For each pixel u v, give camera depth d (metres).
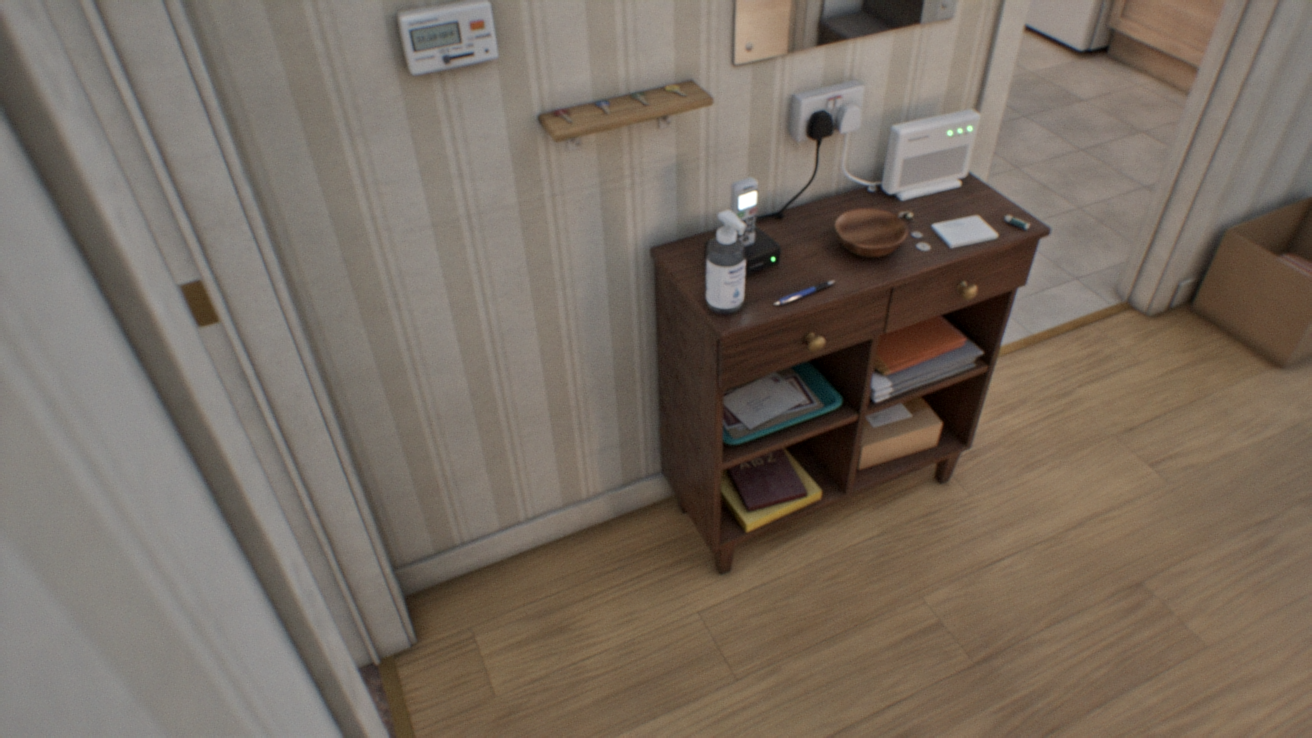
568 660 2.021
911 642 2.036
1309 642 2.016
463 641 2.062
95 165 0.351
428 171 1.539
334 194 1.492
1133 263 2.864
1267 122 2.529
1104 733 1.871
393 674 2.001
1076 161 3.611
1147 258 2.810
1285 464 2.405
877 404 2.025
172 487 0.370
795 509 2.146
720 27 1.612
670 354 1.928
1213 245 2.809
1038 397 2.614
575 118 1.544
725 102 1.713
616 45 1.547
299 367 1.482
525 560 2.226
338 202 1.503
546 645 2.050
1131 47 4.225
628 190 1.739
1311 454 2.429
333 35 1.343
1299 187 2.820
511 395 1.930
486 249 1.682
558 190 1.672
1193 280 2.859
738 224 1.516
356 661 1.999
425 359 1.775
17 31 0.299
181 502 0.377
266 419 1.504
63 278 0.314
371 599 1.897
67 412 0.274
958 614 2.087
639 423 2.160
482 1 1.383
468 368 1.835
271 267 1.362
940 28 1.827
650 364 2.055
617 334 1.955
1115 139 3.738
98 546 0.263
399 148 1.492
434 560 2.120
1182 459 2.426
